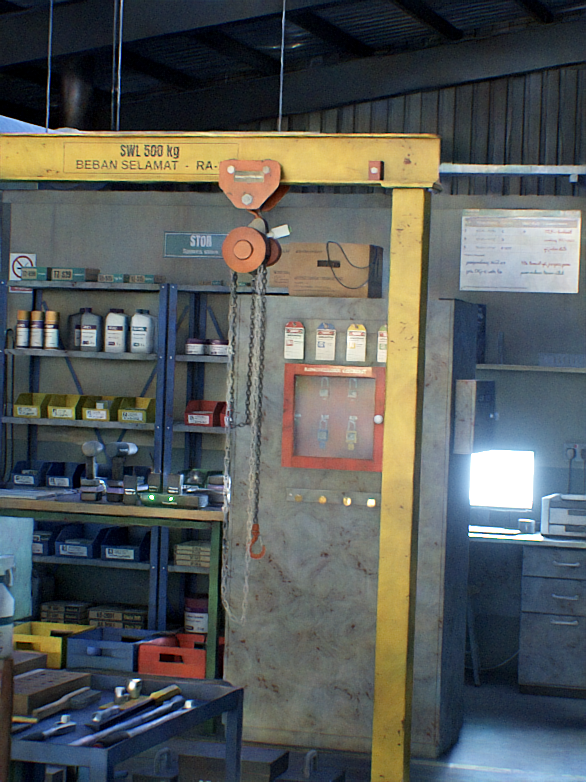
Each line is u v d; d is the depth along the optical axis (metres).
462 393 7.954
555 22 21.307
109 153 6.508
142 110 22.789
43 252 10.936
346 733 8.053
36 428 10.947
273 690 8.143
